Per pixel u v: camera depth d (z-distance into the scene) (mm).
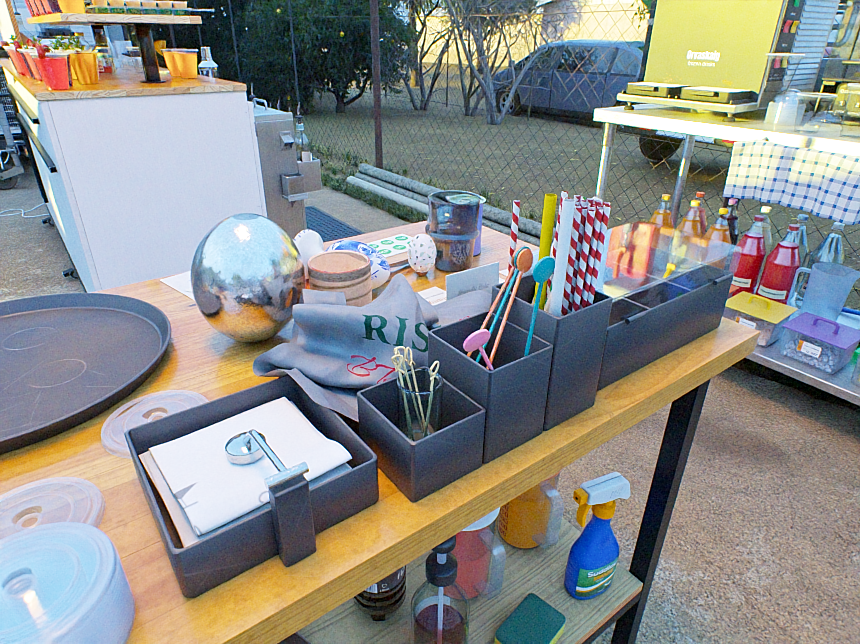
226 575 371
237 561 372
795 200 1490
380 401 488
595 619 843
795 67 1760
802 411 1817
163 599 362
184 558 345
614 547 846
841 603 1201
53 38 2677
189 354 638
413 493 434
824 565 1287
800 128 1587
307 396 510
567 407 525
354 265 695
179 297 774
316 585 373
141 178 1809
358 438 439
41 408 535
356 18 7473
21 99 2297
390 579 790
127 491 447
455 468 453
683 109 1974
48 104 1595
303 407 528
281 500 357
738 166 1584
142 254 1898
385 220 3630
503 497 472
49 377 583
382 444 453
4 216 3627
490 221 3361
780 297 1927
